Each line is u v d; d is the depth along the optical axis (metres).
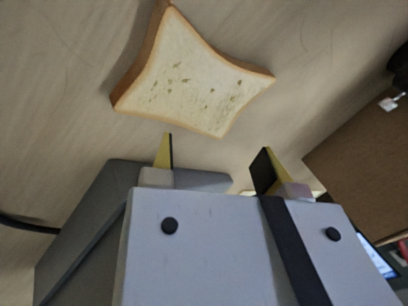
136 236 0.083
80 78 0.169
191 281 0.079
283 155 0.384
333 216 0.115
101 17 0.147
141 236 0.084
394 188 0.332
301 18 0.203
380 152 0.345
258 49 0.209
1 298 0.366
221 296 0.079
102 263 0.223
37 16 0.137
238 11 0.177
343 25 0.228
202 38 0.165
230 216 0.099
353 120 0.371
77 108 0.185
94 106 0.189
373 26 0.245
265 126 0.302
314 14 0.206
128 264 0.077
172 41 0.158
